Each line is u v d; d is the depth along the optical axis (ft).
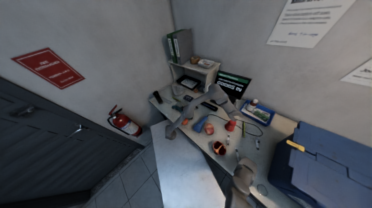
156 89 3.821
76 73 1.920
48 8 1.360
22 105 1.792
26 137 2.029
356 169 0.975
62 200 3.212
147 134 4.860
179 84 4.026
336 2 1.035
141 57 2.763
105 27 1.910
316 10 1.156
